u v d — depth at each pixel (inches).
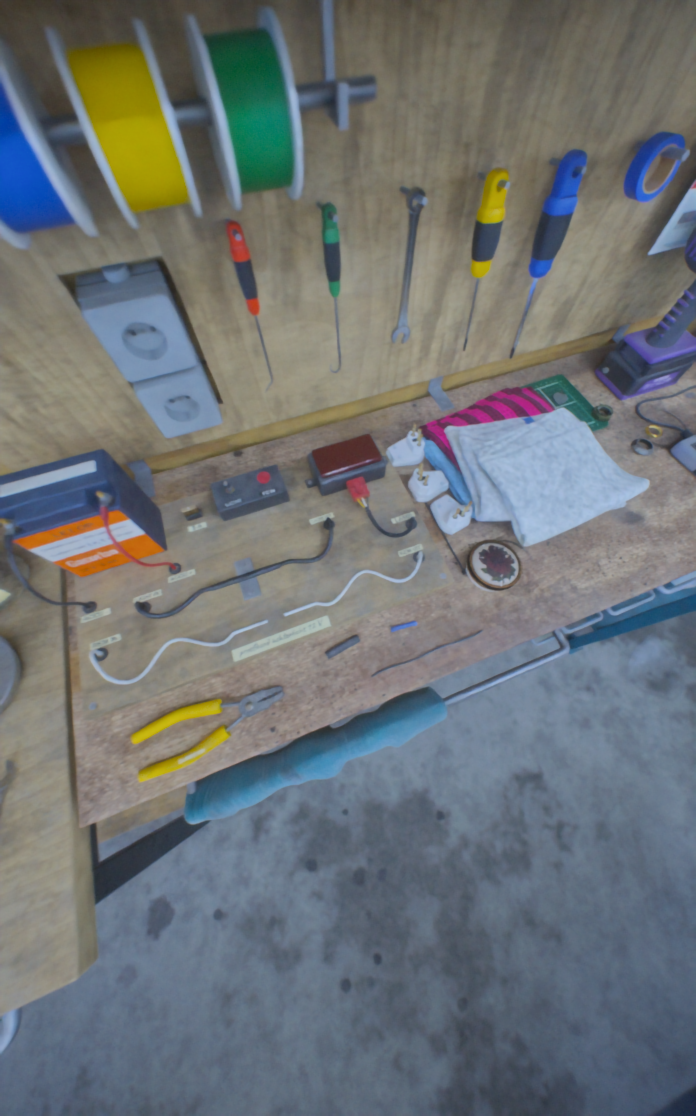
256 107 7.47
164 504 20.27
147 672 16.46
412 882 41.14
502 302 19.79
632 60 12.92
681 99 14.53
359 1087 34.69
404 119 12.10
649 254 20.59
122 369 14.40
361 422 23.61
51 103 9.42
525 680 50.38
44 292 12.57
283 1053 35.60
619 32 12.17
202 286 14.10
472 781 45.29
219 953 38.63
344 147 12.16
